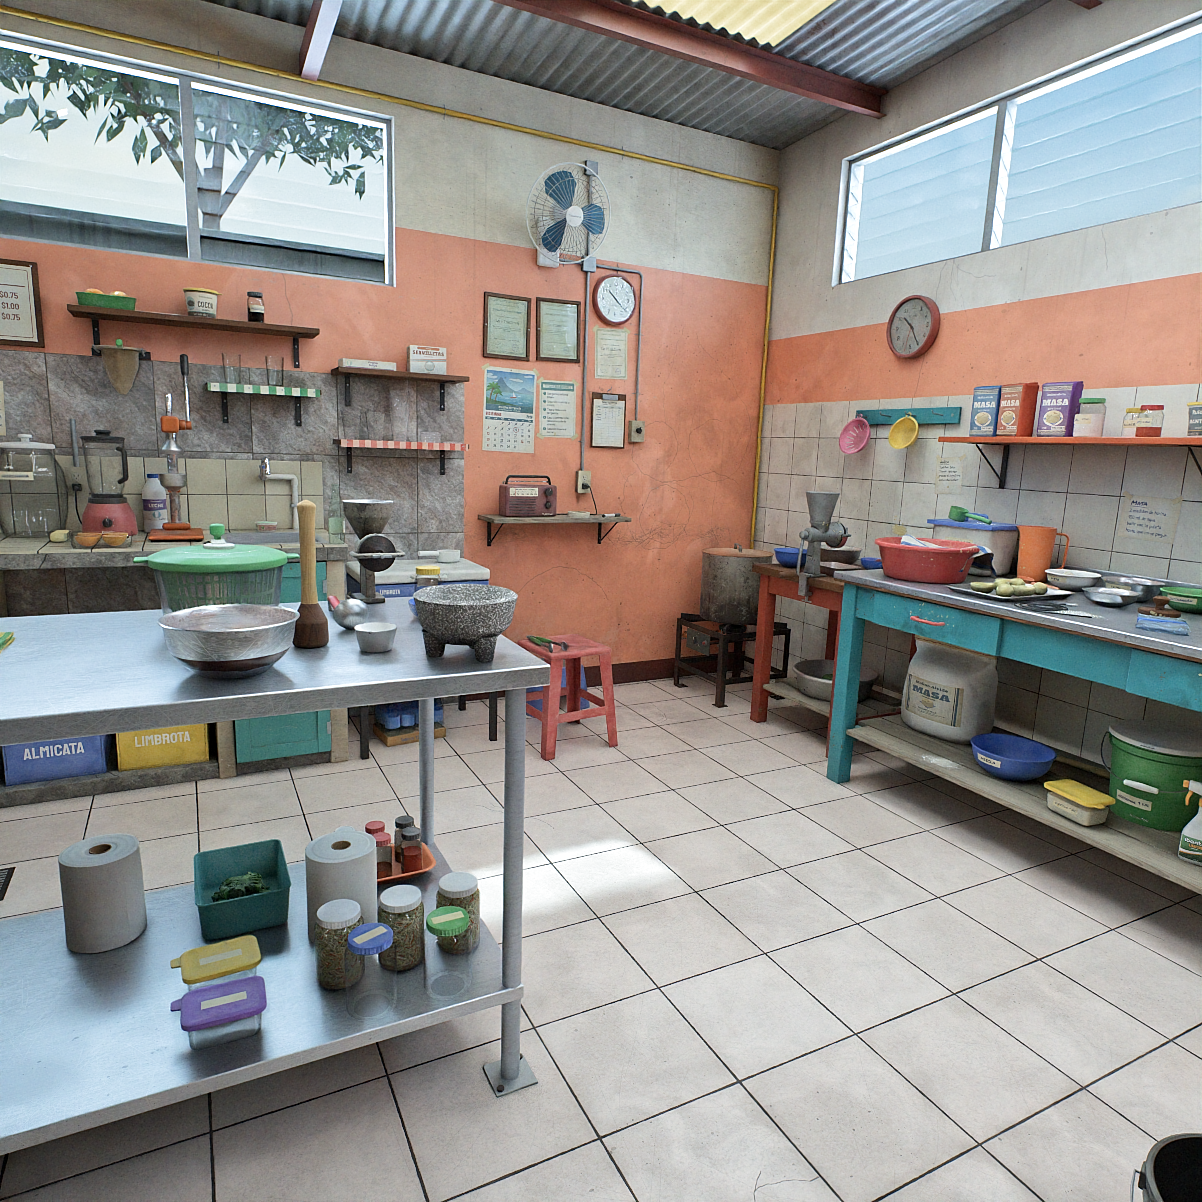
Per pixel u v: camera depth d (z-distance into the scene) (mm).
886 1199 1434
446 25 3265
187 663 1295
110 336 3148
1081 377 2995
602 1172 1467
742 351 4515
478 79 3605
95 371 3147
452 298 3727
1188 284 2662
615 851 2642
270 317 3394
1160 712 2813
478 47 3418
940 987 2019
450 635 1460
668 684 4561
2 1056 1400
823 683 3657
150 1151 1475
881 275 3812
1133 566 2866
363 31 3307
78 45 2944
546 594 4226
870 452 3933
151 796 2916
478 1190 1422
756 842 2739
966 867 2622
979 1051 1804
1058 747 3154
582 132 3868
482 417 3895
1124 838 2351
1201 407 2465
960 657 3132
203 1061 1405
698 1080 1690
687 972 2040
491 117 3661
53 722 1143
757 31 3269
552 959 2072
